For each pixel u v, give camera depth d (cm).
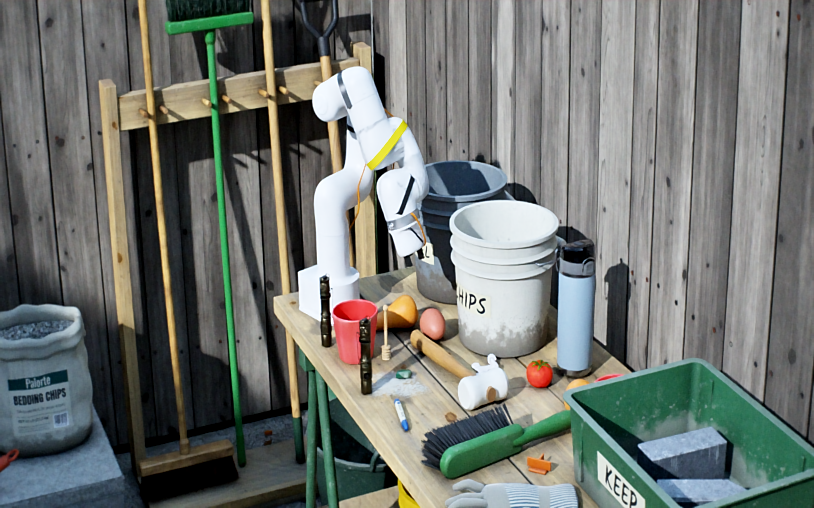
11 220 394.8
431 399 281.1
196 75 405.7
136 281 415.0
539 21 321.7
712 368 254.7
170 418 432.5
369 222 428.7
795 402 246.0
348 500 347.6
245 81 398.8
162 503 403.4
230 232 424.3
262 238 430.8
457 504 239.8
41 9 379.7
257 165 422.2
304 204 432.8
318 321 315.9
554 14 314.3
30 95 385.0
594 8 296.8
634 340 299.4
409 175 299.0
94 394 418.6
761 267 251.1
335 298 314.1
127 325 402.5
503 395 277.7
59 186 396.1
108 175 391.5
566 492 244.3
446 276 320.3
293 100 407.1
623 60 288.3
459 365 285.3
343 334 293.0
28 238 396.1
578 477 246.9
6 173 388.1
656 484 218.7
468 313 297.4
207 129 411.8
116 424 424.9
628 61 286.4
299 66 407.3
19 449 376.2
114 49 392.5
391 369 293.5
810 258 236.7
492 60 348.8
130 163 404.0
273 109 400.8
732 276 260.4
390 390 284.7
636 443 256.2
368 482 365.3
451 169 335.3
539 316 296.8
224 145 415.6
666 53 272.3
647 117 282.4
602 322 312.0
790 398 247.4
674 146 274.2
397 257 431.5
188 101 392.8
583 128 308.9
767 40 240.1
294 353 416.1
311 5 415.6
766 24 239.7
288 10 412.9
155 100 388.4
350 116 298.9
